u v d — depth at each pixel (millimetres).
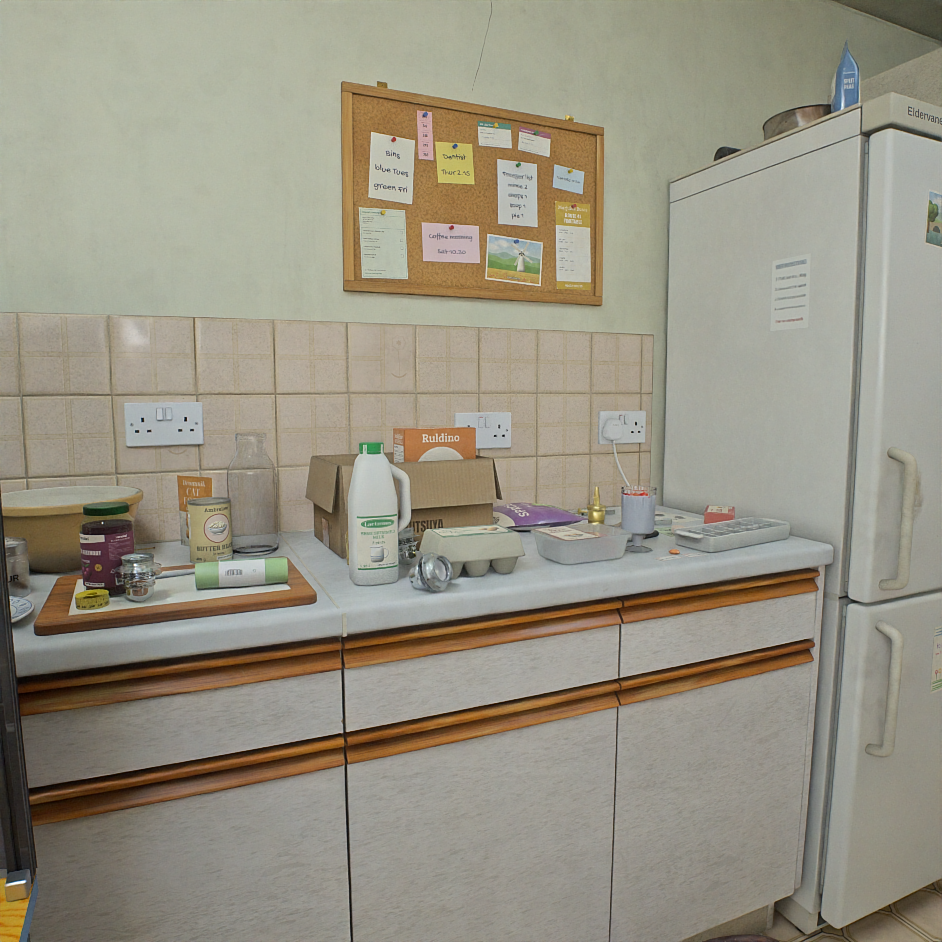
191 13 1326
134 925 908
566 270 1704
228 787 937
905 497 1260
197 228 1372
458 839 1097
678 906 1310
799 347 1431
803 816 1431
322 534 1382
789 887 1438
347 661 993
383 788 1036
